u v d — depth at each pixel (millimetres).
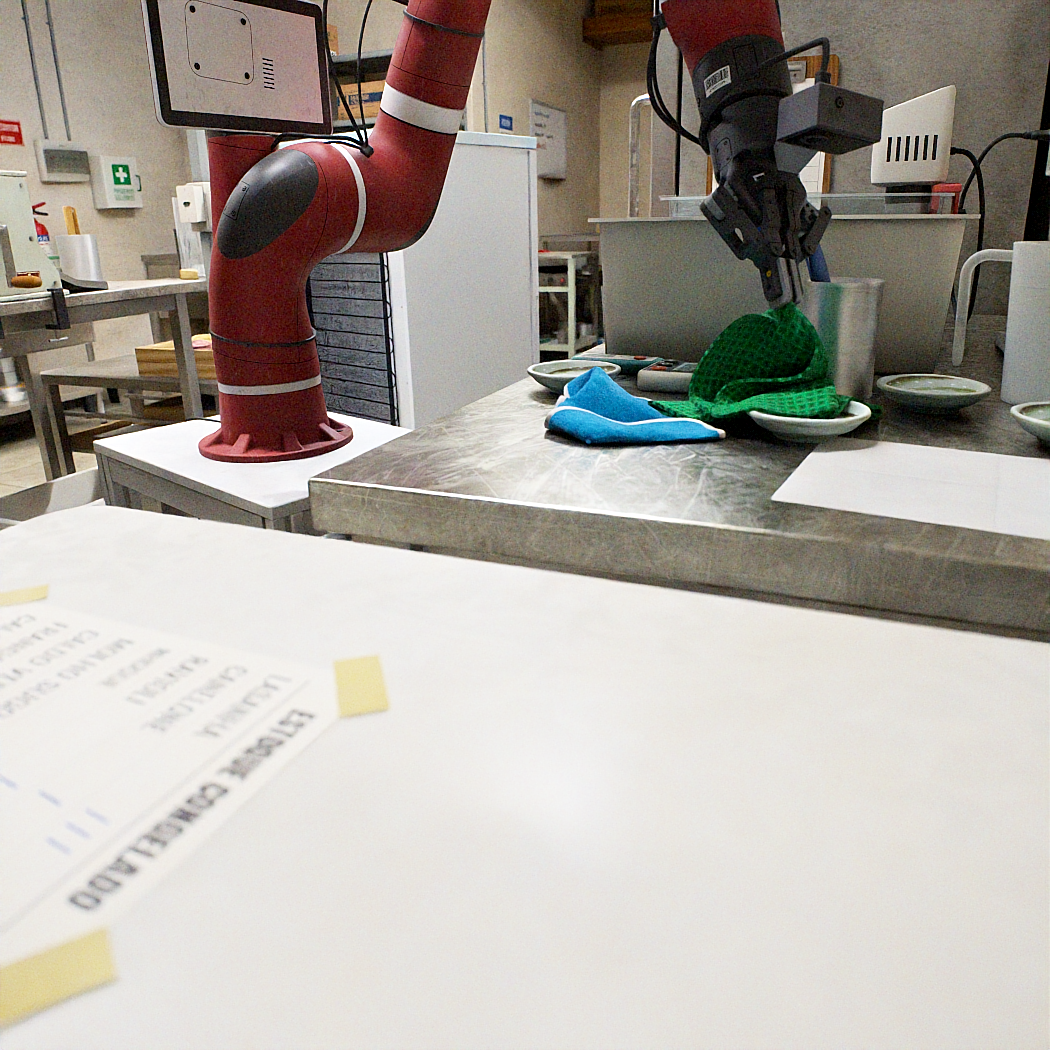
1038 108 1333
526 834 223
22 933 191
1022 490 513
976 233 1430
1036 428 596
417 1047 164
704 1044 163
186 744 264
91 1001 174
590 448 629
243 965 183
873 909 194
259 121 981
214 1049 164
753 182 668
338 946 188
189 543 436
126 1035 166
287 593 374
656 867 210
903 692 284
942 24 1347
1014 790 233
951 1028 164
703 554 475
